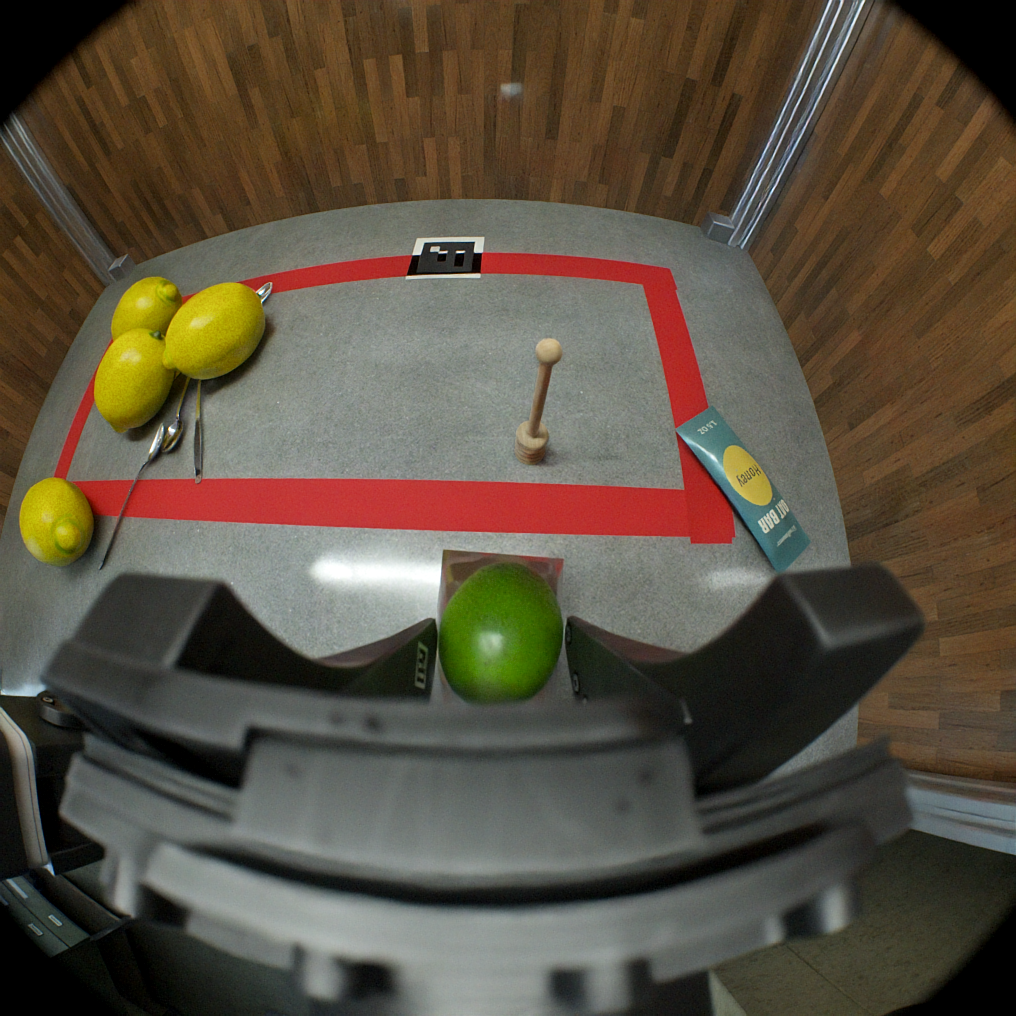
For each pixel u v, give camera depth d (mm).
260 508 255
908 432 196
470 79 231
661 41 174
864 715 215
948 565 160
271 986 610
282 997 595
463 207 366
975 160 66
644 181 334
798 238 280
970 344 128
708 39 159
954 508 157
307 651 229
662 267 345
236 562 243
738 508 258
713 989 190
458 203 368
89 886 588
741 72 182
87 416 276
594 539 258
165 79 138
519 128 285
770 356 318
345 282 323
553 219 362
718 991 182
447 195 366
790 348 324
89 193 215
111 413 223
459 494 263
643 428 284
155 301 248
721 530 263
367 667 74
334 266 331
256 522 252
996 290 96
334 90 222
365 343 300
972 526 141
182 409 279
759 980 172
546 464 272
